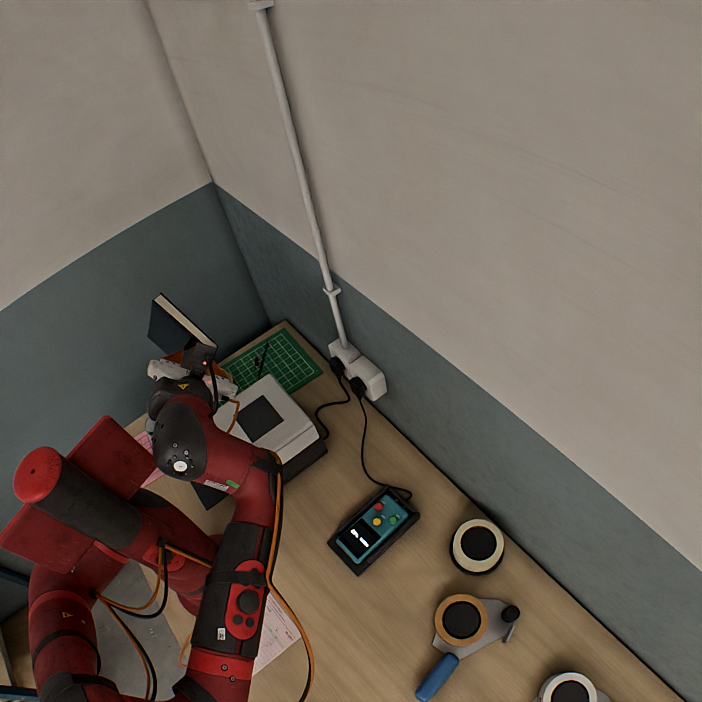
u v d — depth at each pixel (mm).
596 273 378
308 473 1119
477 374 668
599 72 261
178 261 1321
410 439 1139
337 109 543
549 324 472
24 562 1546
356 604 907
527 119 337
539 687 745
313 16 455
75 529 601
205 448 598
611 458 507
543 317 474
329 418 1213
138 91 946
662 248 306
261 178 908
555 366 504
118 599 1791
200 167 1184
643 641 691
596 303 398
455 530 981
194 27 711
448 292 602
